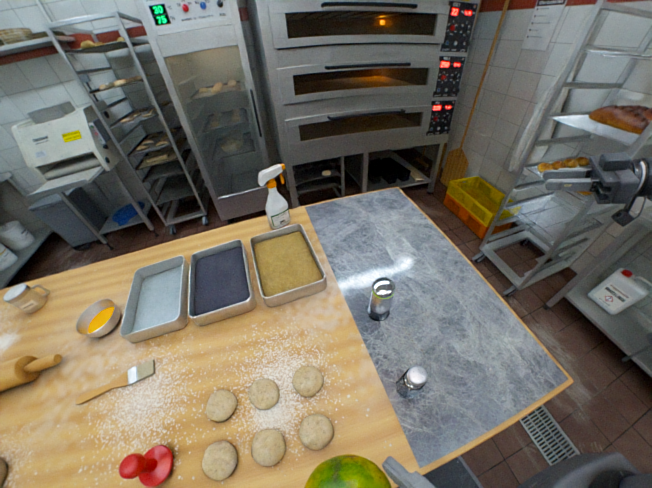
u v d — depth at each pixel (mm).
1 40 1252
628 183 303
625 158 312
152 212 2678
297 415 448
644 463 854
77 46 1494
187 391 480
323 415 435
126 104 1885
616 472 262
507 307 588
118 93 1806
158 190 2556
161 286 688
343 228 847
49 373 498
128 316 586
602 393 1090
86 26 1439
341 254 761
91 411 440
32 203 2042
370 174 2576
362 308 622
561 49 1270
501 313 577
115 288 701
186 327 598
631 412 1005
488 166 2166
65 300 670
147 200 2428
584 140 1217
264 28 1165
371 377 497
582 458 315
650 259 1141
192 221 2469
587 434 971
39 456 374
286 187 2817
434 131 2004
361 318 602
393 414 440
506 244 1781
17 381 444
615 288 1145
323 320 605
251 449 388
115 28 1474
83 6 1363
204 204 2411
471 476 765
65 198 1731
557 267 1579
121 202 2476
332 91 1511
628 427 962
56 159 1505
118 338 573
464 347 524
